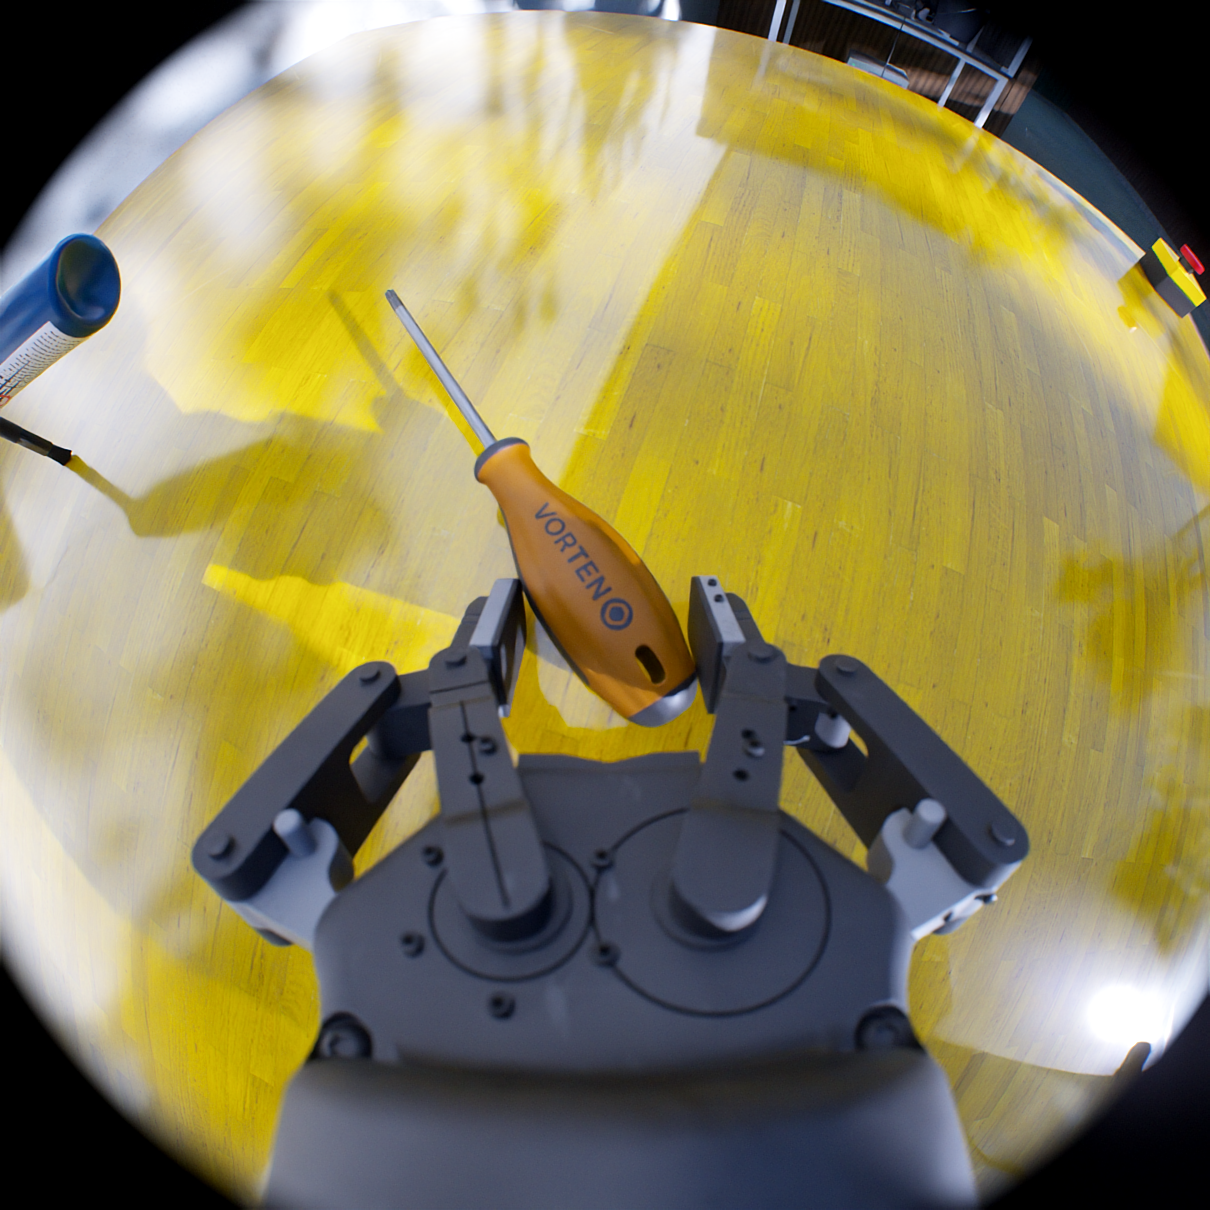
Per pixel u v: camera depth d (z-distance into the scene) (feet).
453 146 0.708
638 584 0.419
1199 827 0.462
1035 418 0.611
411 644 0.497
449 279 0.609
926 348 0.621
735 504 0.544
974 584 0.538
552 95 0.776
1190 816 0.468
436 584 0.511
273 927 0.187
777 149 0.742
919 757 0.243
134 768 0.441
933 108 0.974
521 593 0.466
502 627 0.378
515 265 0.617
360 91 0.822
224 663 0.481
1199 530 0.607
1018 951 0.431
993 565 0.546
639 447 0.554
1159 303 0.843
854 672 0.312
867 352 0.608
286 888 0.193
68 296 0.262
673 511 0.539
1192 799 0.475
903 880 0.200
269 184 0.697
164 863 0.418
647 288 0.613
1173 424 0.674
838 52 5.357
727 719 0.258
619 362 0.580
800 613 0.520
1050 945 0.430
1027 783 0.484
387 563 0.514
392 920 0.170
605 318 0.597
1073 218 0.879
